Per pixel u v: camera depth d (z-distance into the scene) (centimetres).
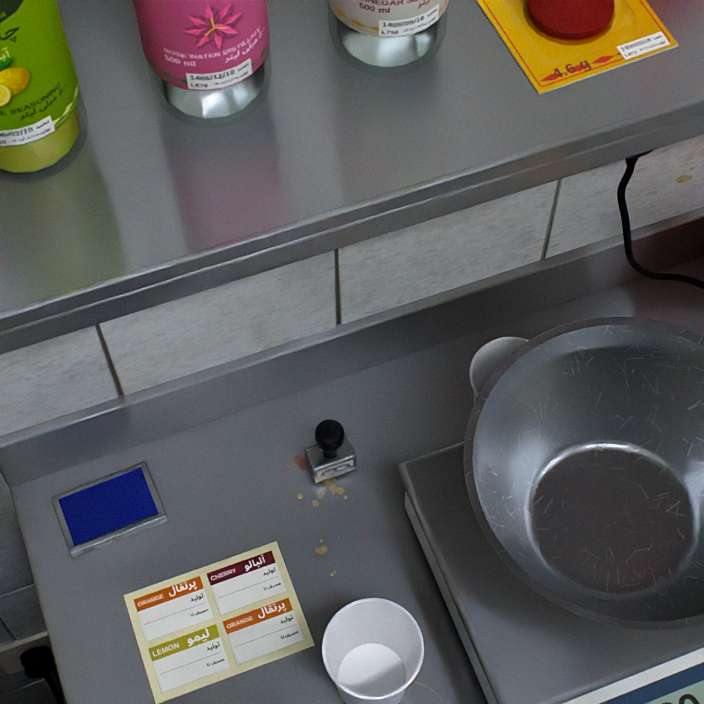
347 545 115.8
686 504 107.7
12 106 61.0
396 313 118.7
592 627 102.7
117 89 69.6
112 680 109.6
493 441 103.3
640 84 70.0
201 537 116.1
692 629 102.7
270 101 69.3
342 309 115.8
